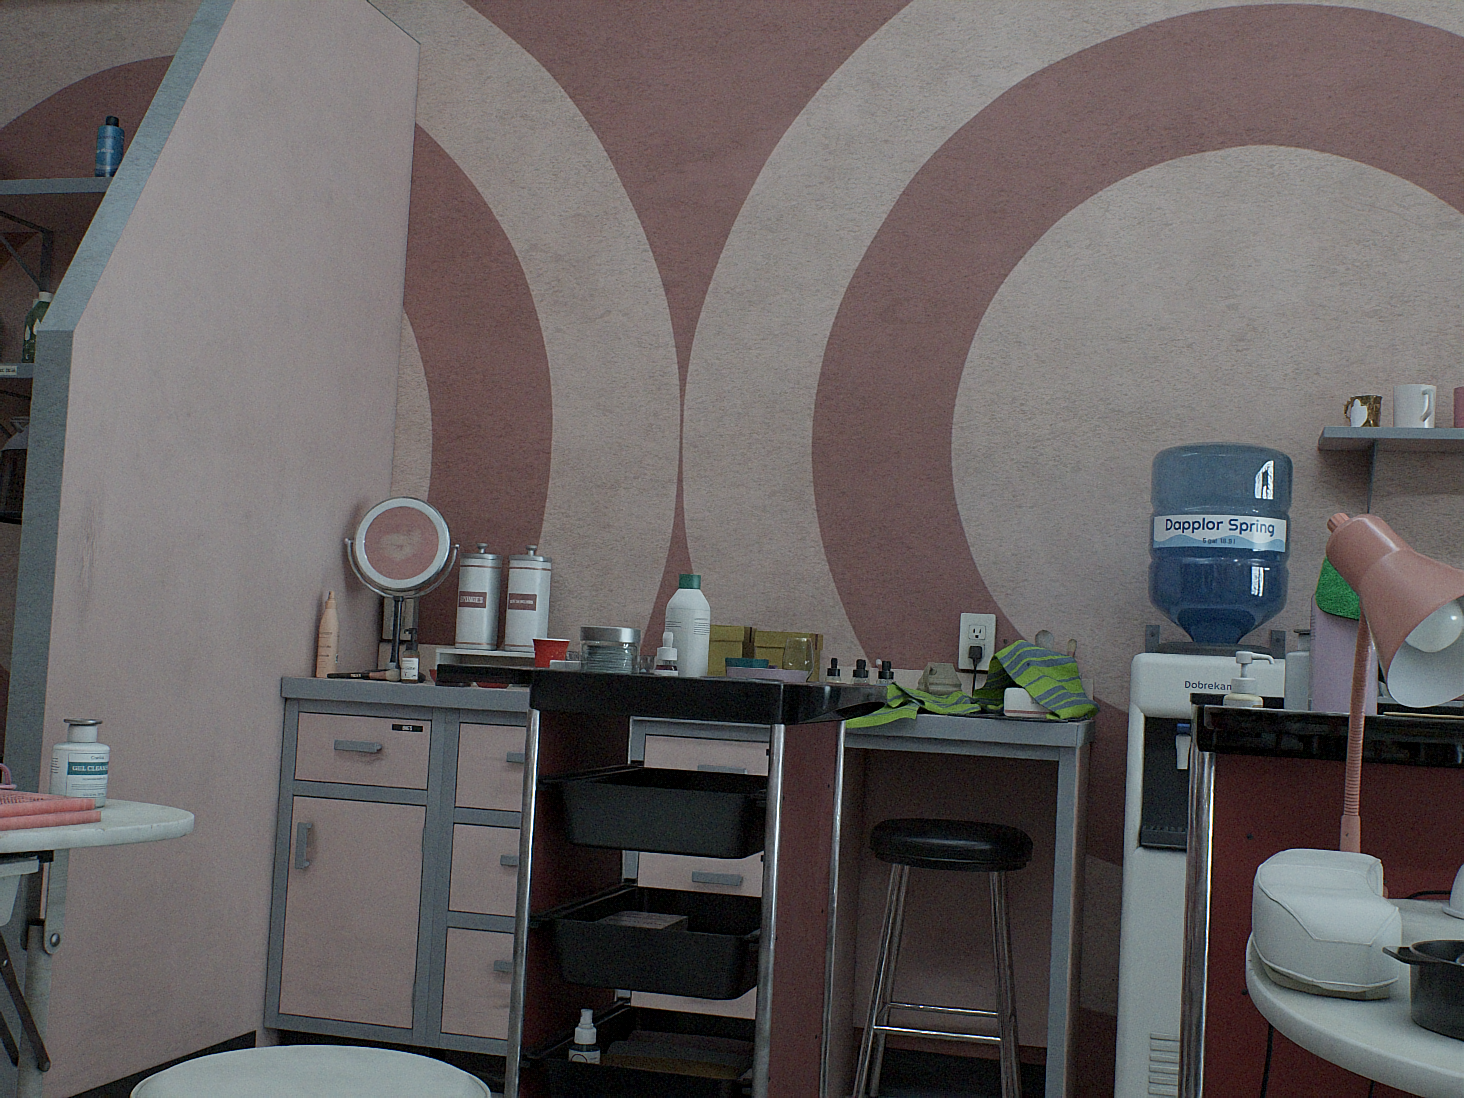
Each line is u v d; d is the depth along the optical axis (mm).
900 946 3672
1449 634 1453
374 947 3555
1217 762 1892
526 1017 2118
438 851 3531
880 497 3778
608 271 3984
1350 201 3562
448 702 3525
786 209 3882
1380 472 3509
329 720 3619
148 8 4365
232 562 3433
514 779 3501
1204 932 1874
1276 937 1168
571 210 4020
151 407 3153
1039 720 3199
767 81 3916
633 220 3977
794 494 3829
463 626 3872
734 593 3849
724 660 3685
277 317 3565
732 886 3366
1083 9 3737
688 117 3960
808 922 2245
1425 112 3536
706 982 2055
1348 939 1135
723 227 3918
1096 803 3610
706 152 3942
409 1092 1593
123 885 3121
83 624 2984
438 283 4096
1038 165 3739
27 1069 1934
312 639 3752
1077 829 3332
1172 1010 3182
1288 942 1158
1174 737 3324
